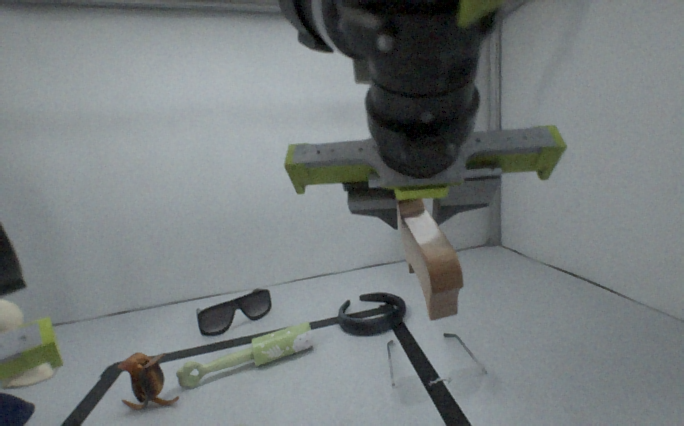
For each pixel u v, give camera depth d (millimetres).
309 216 852
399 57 127
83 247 711
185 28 701
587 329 542
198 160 751
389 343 518
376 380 463
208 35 715
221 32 721
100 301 739
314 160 202
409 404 414
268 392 456
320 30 155
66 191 685
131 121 700
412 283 784
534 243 864
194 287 796
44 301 709
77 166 687
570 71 702
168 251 765
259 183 796
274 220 822
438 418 389
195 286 796
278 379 482
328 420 400
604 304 617
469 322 593
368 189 223
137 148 711
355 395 437
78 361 571
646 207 580
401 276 833
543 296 667
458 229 993
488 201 218
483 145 195
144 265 752
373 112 167
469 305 655
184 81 717
